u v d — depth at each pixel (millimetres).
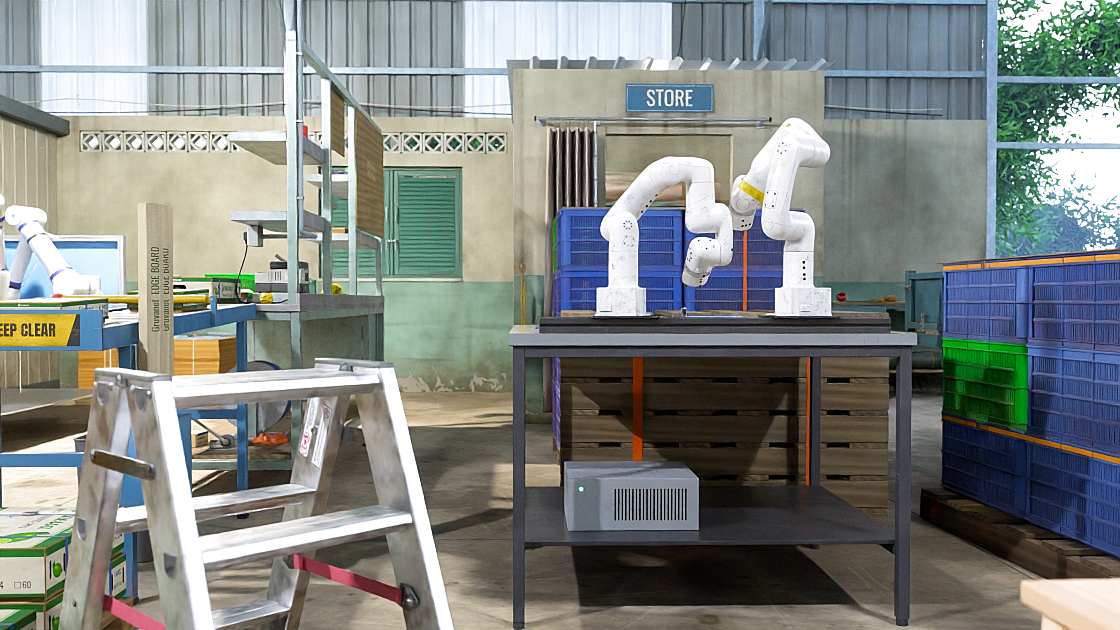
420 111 9404
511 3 9400
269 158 4602
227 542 1412
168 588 1355
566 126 6919
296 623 1901
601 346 2608
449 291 9319
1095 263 2968
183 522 1345
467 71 9334
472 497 4370
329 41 9390
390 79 9410
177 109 9347
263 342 5870
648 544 2655
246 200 9251
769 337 2609
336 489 4553
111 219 9223
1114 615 869
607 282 4807
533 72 6905
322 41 9365
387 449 1654
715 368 3588
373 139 6084
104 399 1513
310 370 1745
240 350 3926
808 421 3587
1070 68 17634
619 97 6924
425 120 9276
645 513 2775
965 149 9412
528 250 6933
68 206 9211
